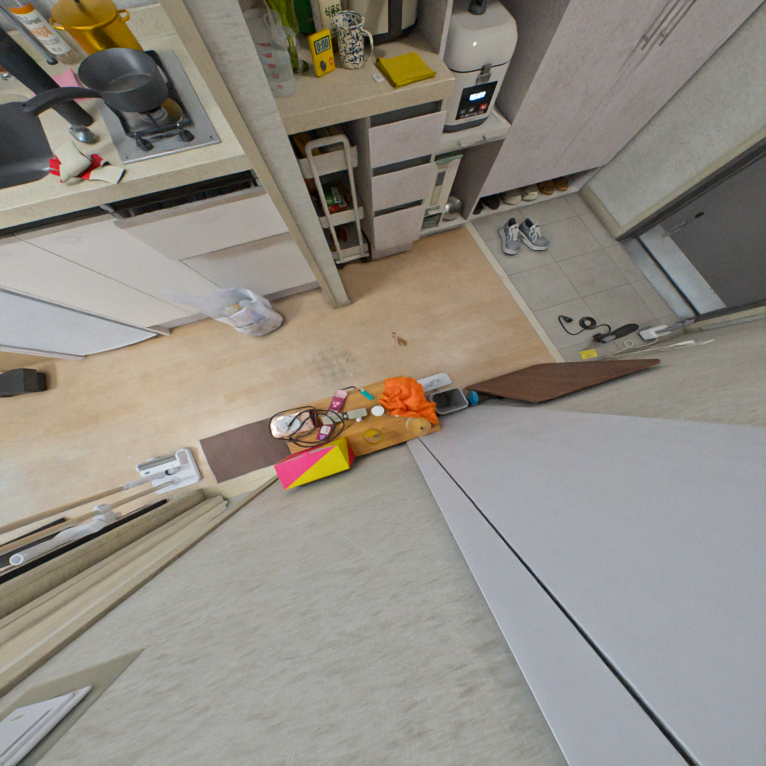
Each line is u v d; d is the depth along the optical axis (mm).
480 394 1285
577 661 135
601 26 757
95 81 561
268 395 1352
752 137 963
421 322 1438
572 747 107
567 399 770
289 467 676
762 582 144
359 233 1225
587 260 1523
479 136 947
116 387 1348
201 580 360
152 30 663
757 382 453
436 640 176
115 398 1338
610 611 153
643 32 808
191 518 1041
